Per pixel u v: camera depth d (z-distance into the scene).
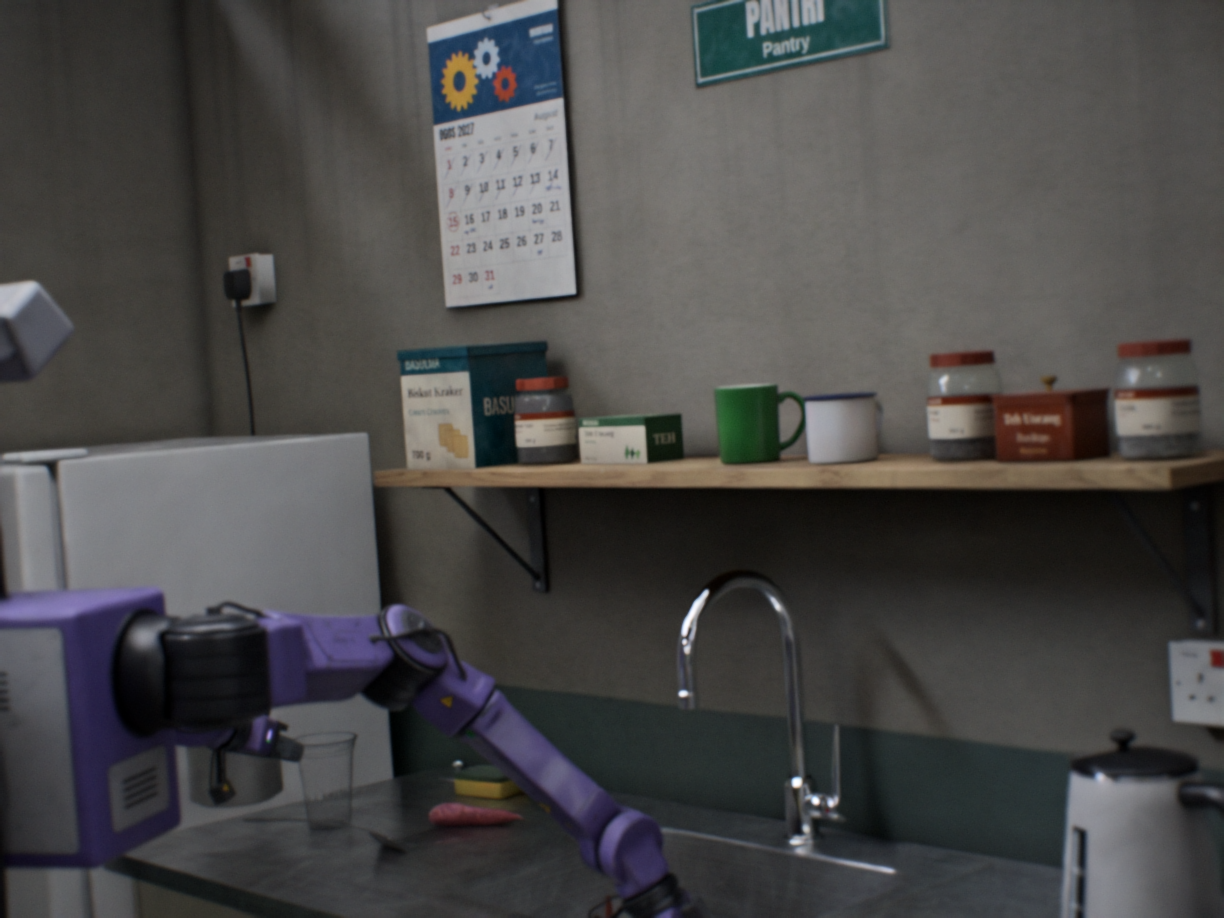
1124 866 1.789
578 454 2.835
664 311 2.681
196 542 2.872
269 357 3.406
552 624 2.908
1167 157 2.100
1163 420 1.955
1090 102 2.164
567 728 2.902
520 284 2.880
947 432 2.155
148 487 2.819
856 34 2.395
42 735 1.789
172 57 3.515
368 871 2.471
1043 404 2.053
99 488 2.766
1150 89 2.109
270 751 2.576
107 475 2.774
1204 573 2.100
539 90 2.815
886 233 2.388
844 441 2.260
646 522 2.742
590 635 2.848
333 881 2.433
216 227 3.497
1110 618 2.200
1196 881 1.790
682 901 2.172
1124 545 2.179
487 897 2.412
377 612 3.095
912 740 2.423
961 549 2.344
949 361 2.153
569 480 2.519
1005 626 2.306
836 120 2.431
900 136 2.361
